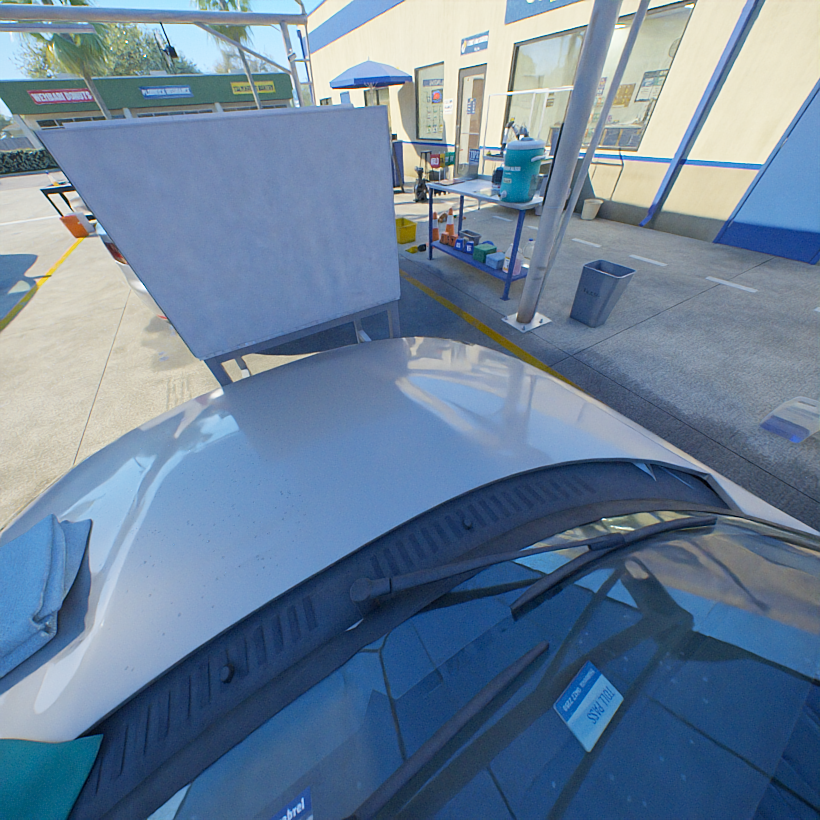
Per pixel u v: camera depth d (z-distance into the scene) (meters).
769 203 3.484
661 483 0.638
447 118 7.193
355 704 0.368
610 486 0.635
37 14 3.920
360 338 2.489
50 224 7.318
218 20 4.645
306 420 0.826
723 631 0.455
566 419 0.773
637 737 0.375
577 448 0.692
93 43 16.959
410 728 0.398
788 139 3.209
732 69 3.349
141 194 0.907
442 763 0.372
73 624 0.504
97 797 0.371
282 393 0.996
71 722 0.409
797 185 3.271
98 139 0.806
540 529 0.535
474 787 0.355
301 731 0.359
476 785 0.356
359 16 8.542
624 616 0.474
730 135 3.541
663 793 0.348
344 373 1.051
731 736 0.381
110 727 0.417
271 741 0.359
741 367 2.231
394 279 1.521
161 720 0.415
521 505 0.609
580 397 0.852
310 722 0.365
